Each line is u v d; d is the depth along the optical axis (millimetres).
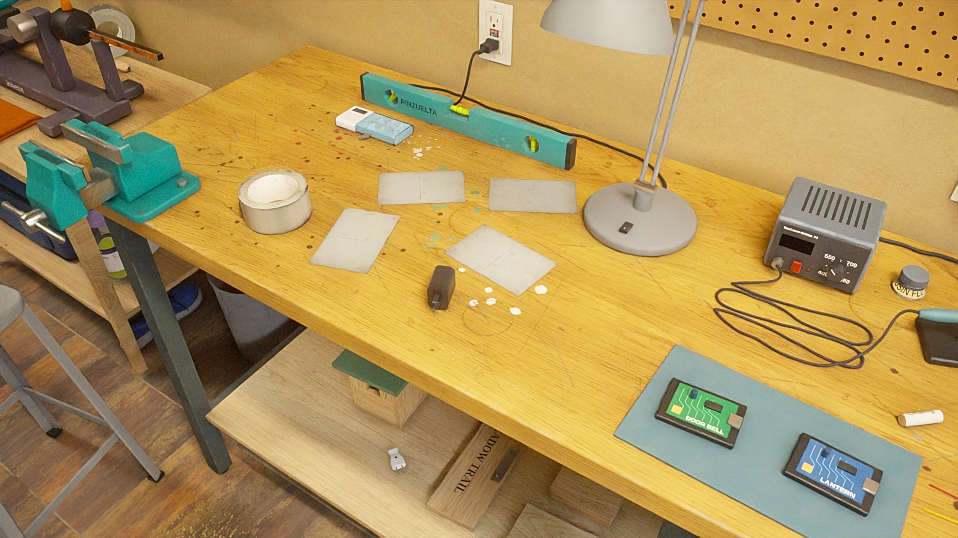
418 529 1436
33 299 2265
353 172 1193
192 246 1046
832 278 947
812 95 1056
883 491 739
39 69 1804
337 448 1582
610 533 1431
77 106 1651
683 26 942
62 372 2035
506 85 1367
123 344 1953
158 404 1953
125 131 1650
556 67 1282
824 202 982
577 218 1100
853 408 826
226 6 1696
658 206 1079
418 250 1041
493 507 1475
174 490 1752
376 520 1451
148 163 1103
